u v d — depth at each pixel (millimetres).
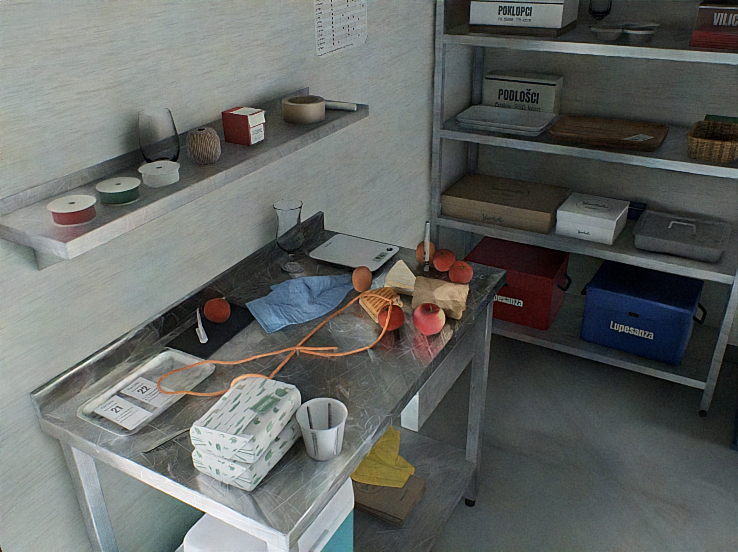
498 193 2866
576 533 2183
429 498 2061
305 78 1928
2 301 1257
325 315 1701
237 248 1830
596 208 2677
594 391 2821
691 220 2656
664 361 2709
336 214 2248
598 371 2942
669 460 2462
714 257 2452
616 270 2862
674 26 2547
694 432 2590
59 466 1461
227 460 1176
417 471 2161
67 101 1283
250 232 1864
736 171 2238
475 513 2263
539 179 3064
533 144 2542
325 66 2002
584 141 2481
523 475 2410
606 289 2721
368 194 2412
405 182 2657
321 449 1230
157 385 1442
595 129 2585
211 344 1591
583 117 2691
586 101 2820
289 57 1843
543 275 2835
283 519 1130
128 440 1308
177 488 1211
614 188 2913
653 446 2527
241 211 1810
